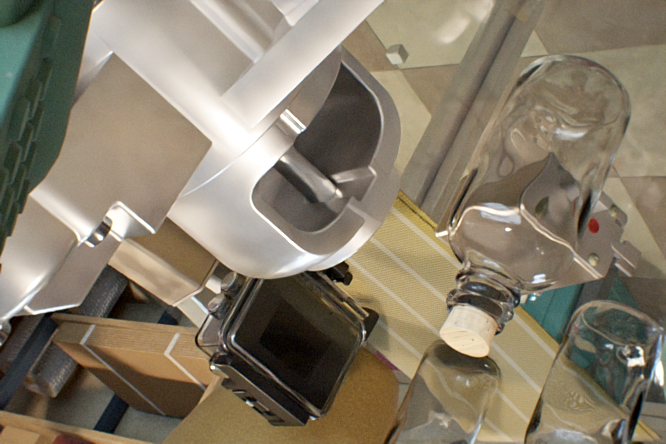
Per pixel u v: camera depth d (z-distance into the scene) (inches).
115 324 112.88
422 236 19.59
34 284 12.36
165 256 22.92
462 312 13.12
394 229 19.81
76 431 105.01
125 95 12.98
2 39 2.84
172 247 23.04
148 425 124.29
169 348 106.10
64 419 132.93
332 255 15.63
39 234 12.30
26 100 2.83
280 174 17.20
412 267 20.65
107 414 126.08
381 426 23.97
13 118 2.78
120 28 12.83
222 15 13.13
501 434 25.11
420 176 34.76
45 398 137.63
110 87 12.87
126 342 110.75
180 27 13.03
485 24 38.20
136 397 121.73
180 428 23.69
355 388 23.82
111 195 12.74
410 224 19.44
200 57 13.20
